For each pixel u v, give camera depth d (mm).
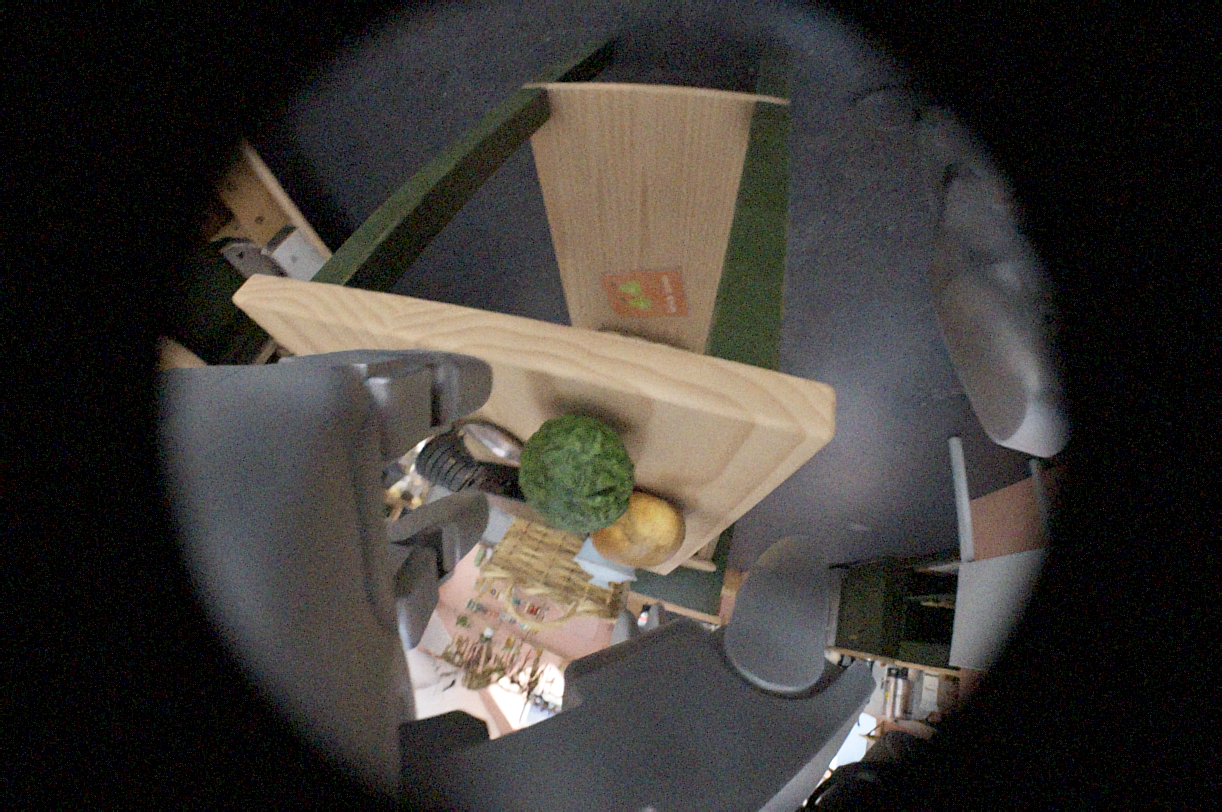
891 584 2739
